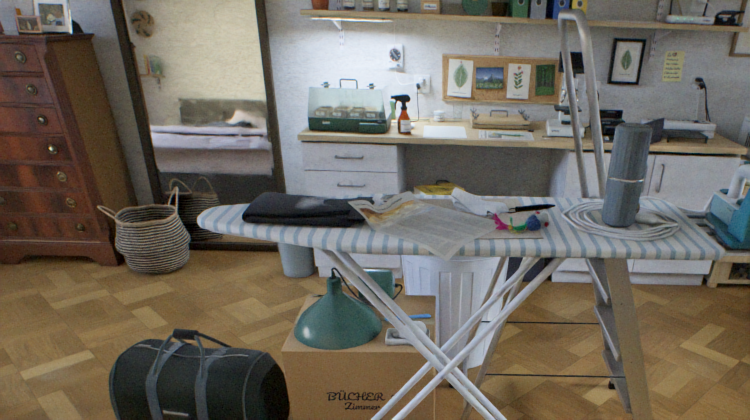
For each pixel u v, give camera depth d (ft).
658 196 9.360
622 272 5.212
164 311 8.865
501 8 9.128
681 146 8.857
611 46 9.800
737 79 10.126
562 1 8.595
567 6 8.631
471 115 9.816
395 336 5.719
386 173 9.062
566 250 3.606
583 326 8.916
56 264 10.256
